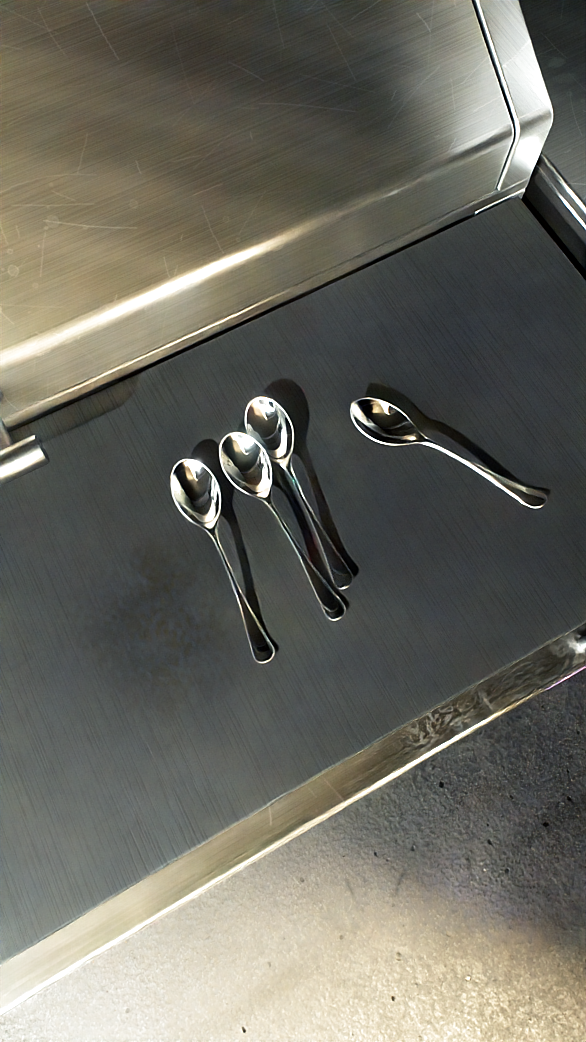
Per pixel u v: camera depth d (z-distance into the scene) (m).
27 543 0.443
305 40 0.430
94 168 0.412
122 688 0.414
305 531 0.445
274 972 1.163
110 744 0.404
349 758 0.403
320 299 0.500
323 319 0.495
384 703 0.411
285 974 1.162
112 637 0.424
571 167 0.535
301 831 0.402
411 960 1.167
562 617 0.426
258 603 0.430
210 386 0.478
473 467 0.450
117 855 0.386
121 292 0.423
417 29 0.444
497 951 1.171
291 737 0.405
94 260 0.418
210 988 1.157
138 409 0.473
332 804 0.405
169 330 0.463
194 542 0.443
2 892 0.381
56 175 0.408
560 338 0.489
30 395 0.451
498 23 0.457
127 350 0.460
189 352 0.487
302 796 0.407
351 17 0.435
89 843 0.388
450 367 0.482
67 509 0.450
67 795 0.396
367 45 0.439
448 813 1.237
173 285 0.430
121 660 0.420
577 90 0.559
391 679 0.415
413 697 0.412
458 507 0.449
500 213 0.523
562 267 0.507
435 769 1.260
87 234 0.415
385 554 0.440
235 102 0.425
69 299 0.417
